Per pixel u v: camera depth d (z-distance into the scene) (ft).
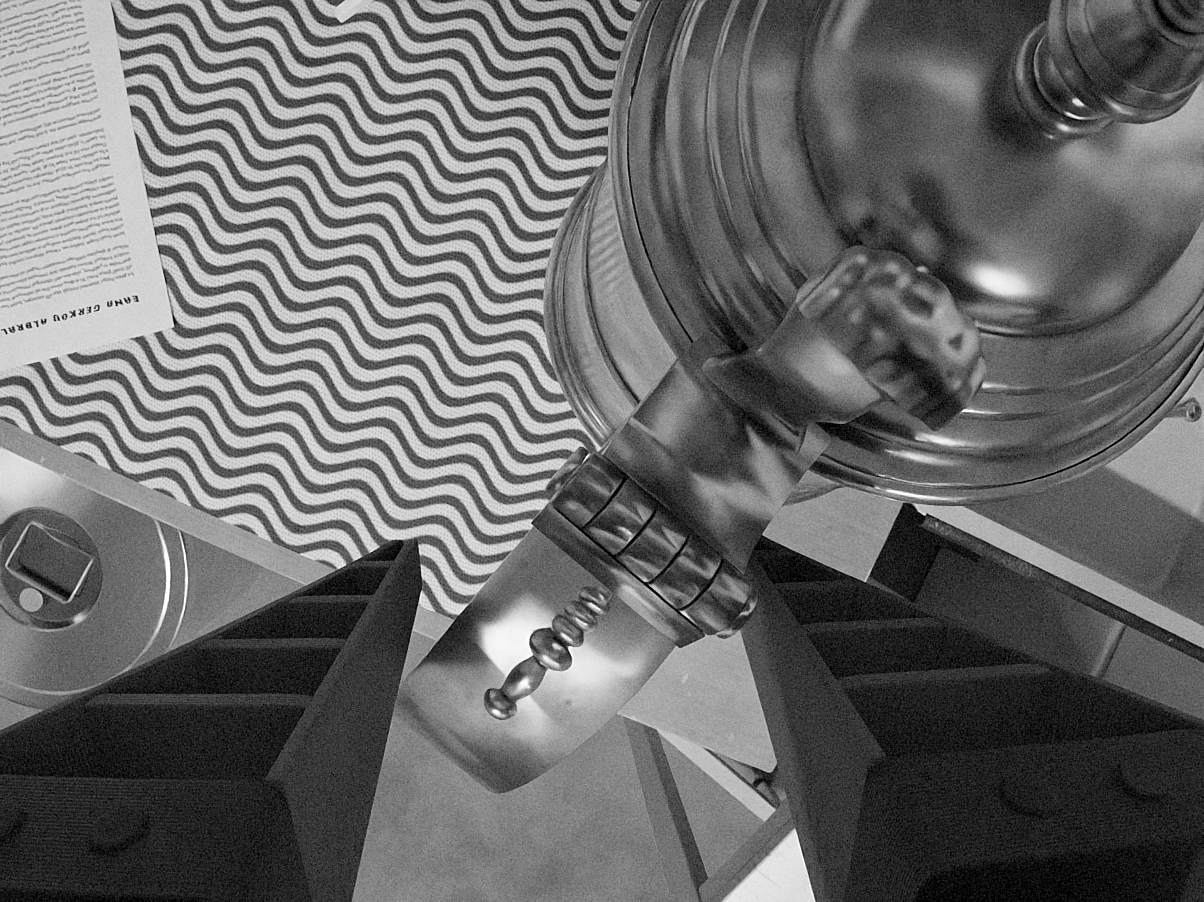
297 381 1.480
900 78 0.292
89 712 0.250
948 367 0.224
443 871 4.610
